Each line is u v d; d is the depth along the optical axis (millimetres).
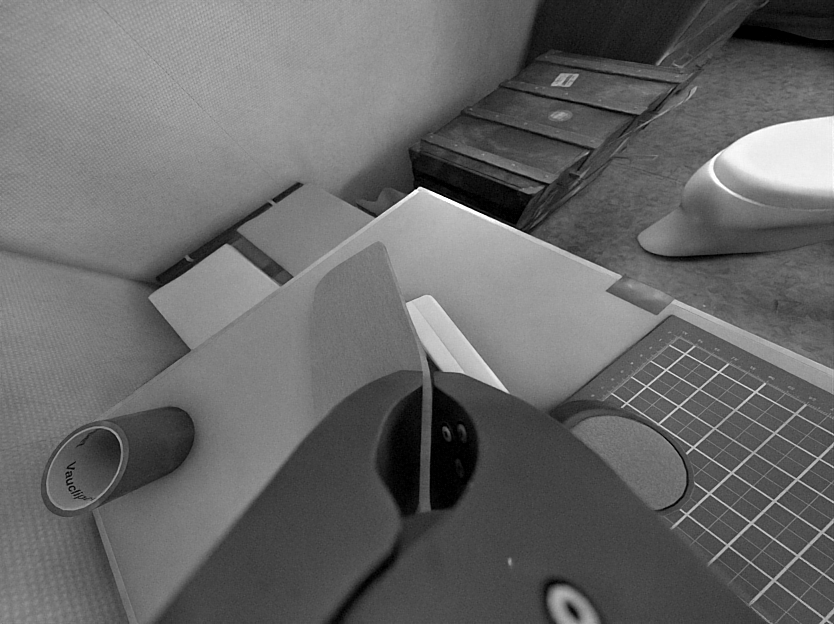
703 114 1141
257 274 468
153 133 435
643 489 134
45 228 441
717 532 142
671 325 188
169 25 359
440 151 684
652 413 169
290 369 232
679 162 1066
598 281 213
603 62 707
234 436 217
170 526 198
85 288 476
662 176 1052
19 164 370
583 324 202
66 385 306
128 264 576
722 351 175
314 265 277
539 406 185
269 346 246
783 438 153
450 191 766
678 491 133
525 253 236
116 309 480
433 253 254
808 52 1173
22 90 326
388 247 267
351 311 160
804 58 1163
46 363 313
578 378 187
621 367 183
